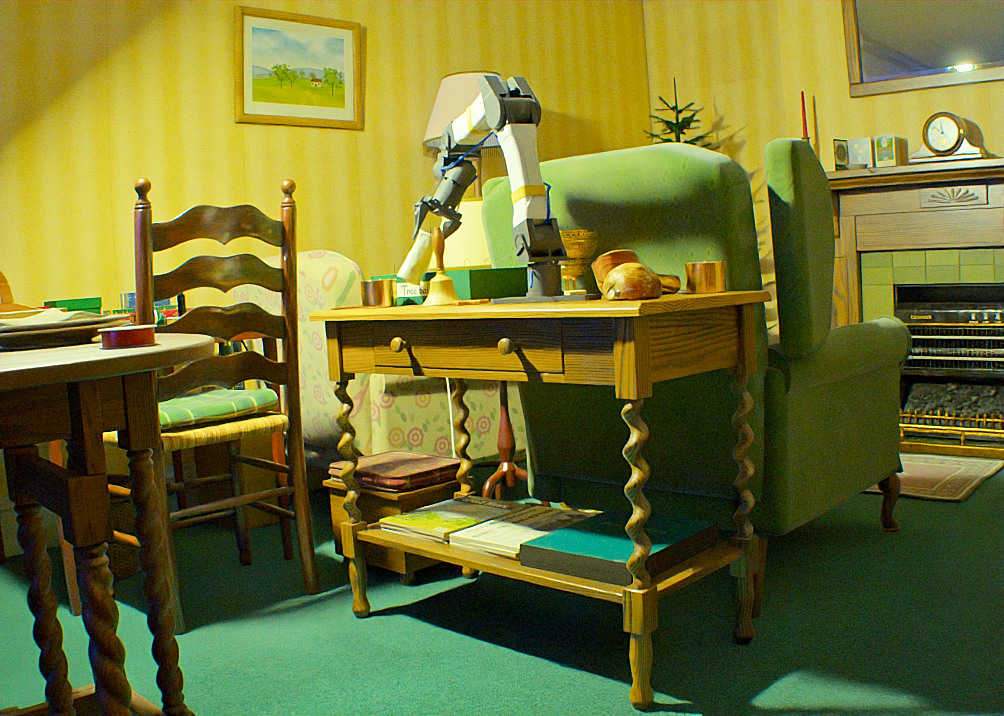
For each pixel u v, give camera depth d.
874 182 3.778
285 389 2.305
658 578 1.690
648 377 1.557
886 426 2.432
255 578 2.503
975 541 2.365
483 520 2.093
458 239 2.617
